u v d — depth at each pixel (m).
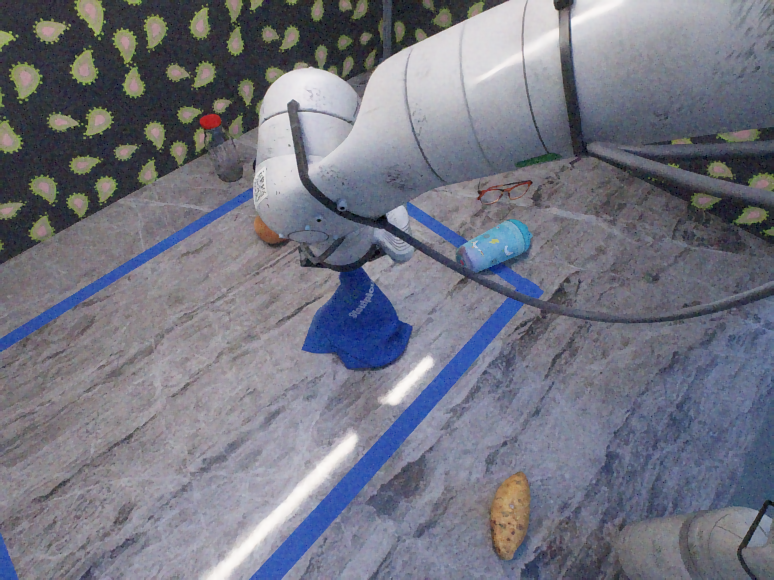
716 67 0.114
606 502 0.571
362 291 0.632
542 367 0.694
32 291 0.798
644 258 0.831
